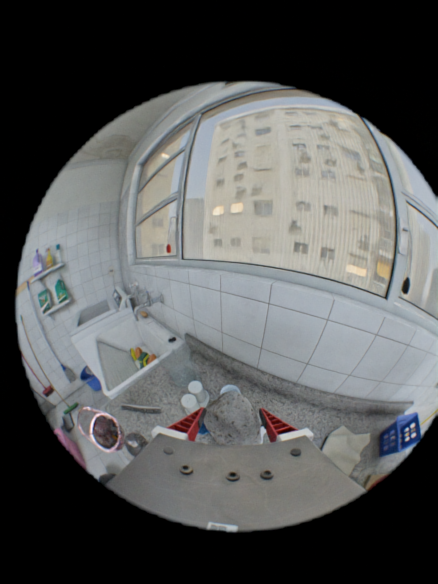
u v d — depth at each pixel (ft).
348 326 0.737
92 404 1.534
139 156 1.081
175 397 1.127
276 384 1.238
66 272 1.376
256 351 1.299
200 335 1.736
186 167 1.041
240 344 1.381
